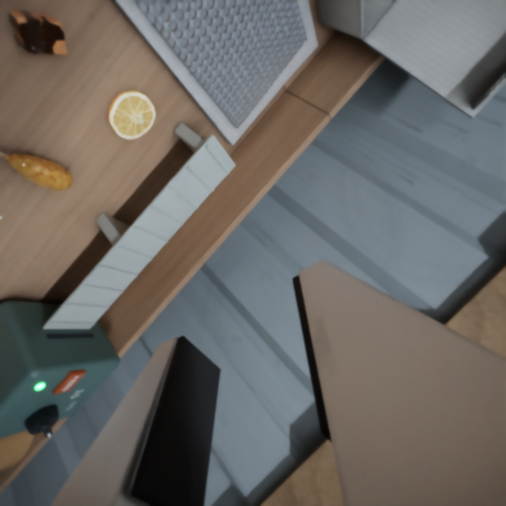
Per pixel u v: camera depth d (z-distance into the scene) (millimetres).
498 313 339
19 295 368
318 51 437
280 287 462
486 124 400
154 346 529
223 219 435
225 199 442
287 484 384
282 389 442
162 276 456
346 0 336
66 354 344
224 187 448
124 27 257
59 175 281
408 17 356
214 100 357
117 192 365
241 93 378
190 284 548
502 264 360
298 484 379
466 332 347
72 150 296
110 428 57
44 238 340
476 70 343
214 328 509
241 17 311
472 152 399
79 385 368
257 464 416
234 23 310
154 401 56
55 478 548
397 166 449
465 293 366
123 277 385
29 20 205
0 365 315
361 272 436
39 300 395
